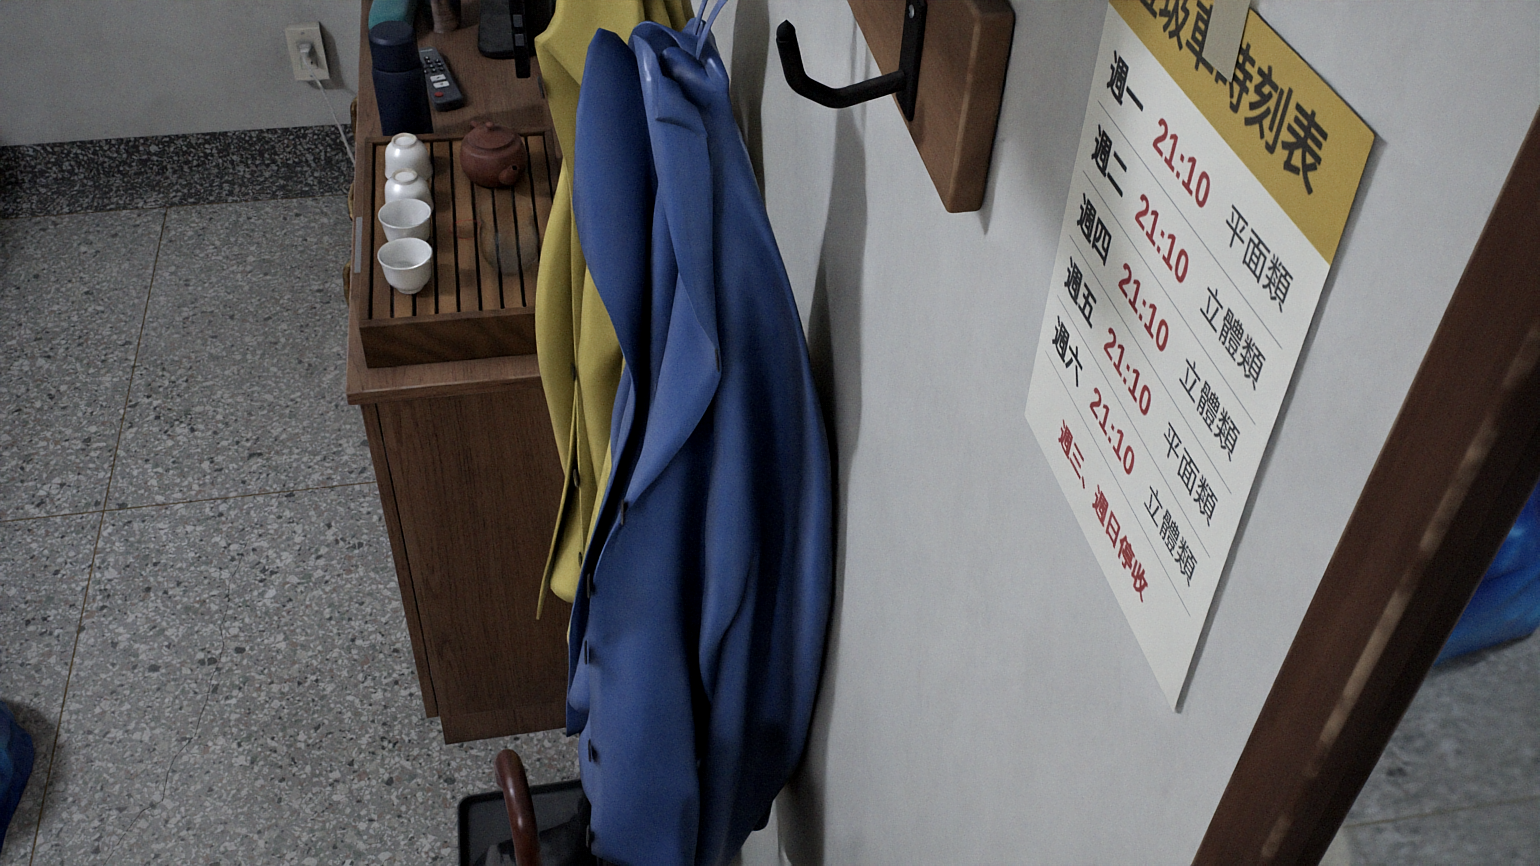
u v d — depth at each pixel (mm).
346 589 2434
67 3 3023
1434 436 281
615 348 1274
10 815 2096
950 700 730
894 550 816
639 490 941
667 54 771
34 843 2072
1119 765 515
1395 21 314
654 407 919
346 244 3153
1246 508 402
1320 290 350
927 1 593
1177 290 426
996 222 585
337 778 2166
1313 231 351
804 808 1237
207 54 3155
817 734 1134
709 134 791
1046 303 532
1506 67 281
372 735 2223
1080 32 484
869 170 786
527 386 1734
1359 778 338
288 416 2743
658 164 794
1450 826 305
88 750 2189
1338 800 349
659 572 1010
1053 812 591
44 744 2194
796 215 1005
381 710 2257
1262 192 373
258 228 3185
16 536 2500
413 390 1706
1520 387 258
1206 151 400
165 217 3203
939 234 666
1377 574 305
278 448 2679
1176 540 444
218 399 2772
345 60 3222
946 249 658
